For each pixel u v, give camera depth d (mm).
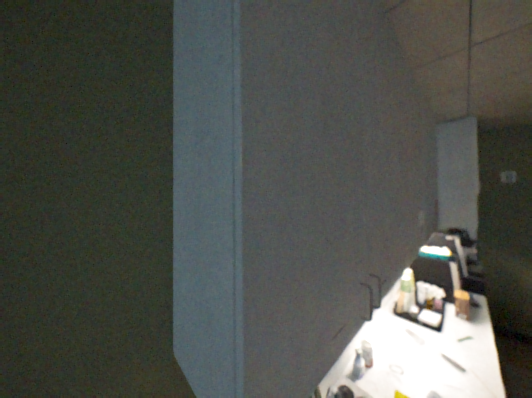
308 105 405
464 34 1011
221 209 317
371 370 1093
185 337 428
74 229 373
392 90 897
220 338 316
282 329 331
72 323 368
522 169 2414
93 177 394
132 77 445
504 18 920
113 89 420
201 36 380
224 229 309
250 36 298
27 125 336
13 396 318
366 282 607
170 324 488
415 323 1468
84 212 383
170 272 491
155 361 462
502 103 1818
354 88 580
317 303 409
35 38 345
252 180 293
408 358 1169
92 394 384
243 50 287
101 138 404
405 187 1037
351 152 553
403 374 1067
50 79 356
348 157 537
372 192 668
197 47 393
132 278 435
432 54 1156
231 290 293
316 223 414
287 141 353
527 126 2389
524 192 2401
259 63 309
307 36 409
